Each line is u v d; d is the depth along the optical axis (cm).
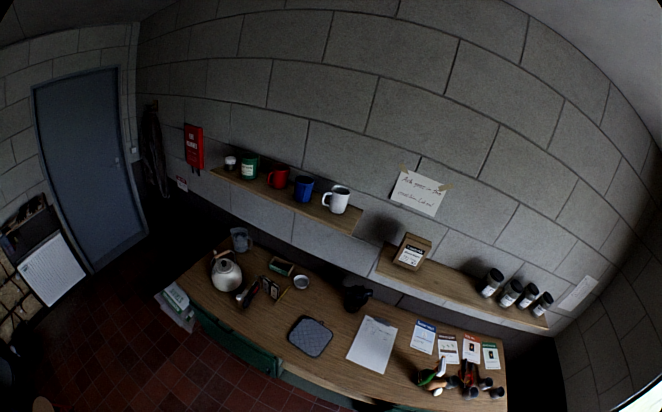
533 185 62.8
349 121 82.1
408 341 99.5
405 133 76.4
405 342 98.8
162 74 105.9
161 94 114.7
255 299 103.8
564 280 69.0
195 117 111.2
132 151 150.2
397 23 57.0
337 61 71.9
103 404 43.1
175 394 88.1
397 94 70.6
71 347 56.9
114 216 160.3
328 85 77.9
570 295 69.1
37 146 44.8
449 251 91.1
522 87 49.7
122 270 152.0
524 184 64.6
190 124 115.6
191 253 201.0
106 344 85.7
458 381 74.1
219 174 96.1
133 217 189.0
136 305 132.0
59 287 73.9
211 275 100.3
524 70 46.3
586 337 53.4
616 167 36.4
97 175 126.7
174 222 186.8
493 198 72.9
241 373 124.7
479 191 74.3
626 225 38.6
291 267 123.3
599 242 51.9
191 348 126.1
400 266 88.3
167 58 97.8
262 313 98.0
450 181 77.7
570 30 23.5
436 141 73.2
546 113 49.0
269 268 123.8
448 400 68.7
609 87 25.6
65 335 59.4
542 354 85.9
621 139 30.3
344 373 80.0
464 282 86.2
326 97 80.6
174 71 100.9
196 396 94.7
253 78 86.8
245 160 92.5
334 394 120.3
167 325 132.8
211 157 120.6
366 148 84.9
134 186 169.5
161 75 106.6
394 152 81.4
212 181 130.2
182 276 99.6
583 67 30.6
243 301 91.7
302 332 93.6
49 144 60.8
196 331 140.6
